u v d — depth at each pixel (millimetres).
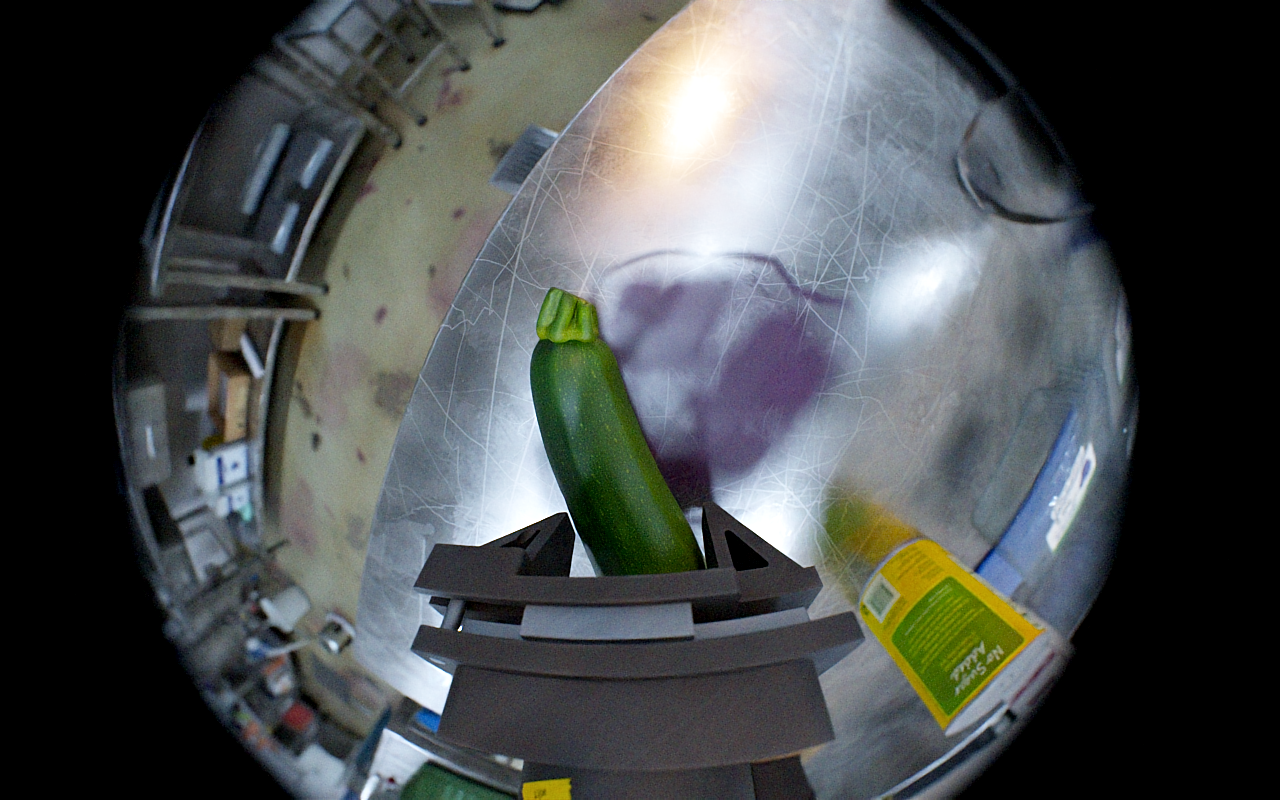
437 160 856
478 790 244
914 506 141
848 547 147
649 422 136
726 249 121
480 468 144
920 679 87
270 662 1139
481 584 68
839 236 116
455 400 138
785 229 117
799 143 108
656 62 102
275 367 1039
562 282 126
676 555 106
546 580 69
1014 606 70
